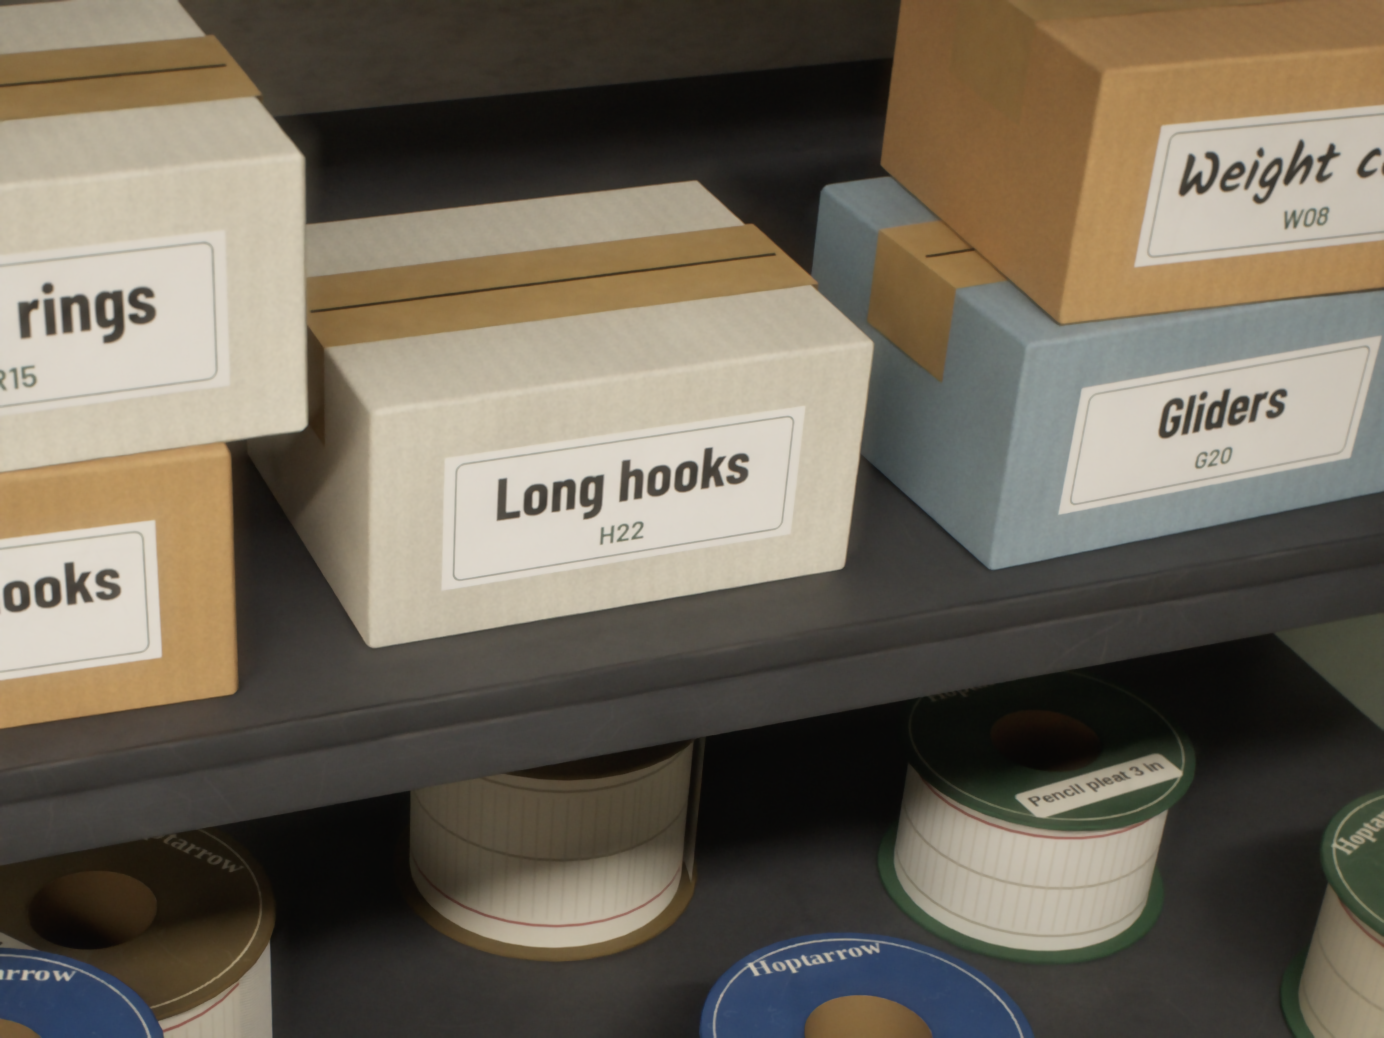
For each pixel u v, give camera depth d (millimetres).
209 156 656
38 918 1058
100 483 691
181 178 652
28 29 725
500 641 778
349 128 1104
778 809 1302
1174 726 1232
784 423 776
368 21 1125
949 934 1222
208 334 679
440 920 1213
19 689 721
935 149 839
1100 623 830
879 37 1221
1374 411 852
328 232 818
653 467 768
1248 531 853
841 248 863
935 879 1221
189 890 1056
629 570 787
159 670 732
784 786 1319
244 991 1041
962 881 1208
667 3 1172
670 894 1228
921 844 1223
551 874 1175
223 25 1103
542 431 746
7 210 640
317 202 1038
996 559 820
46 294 656
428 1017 1161
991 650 820
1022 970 1206
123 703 735
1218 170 769
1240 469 841
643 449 763
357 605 771
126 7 743
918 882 1233
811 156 1101
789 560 808
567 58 1170
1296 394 832
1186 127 756
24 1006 916
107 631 719
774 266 811
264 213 666
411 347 754
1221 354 809
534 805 1152
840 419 784
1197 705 1397
